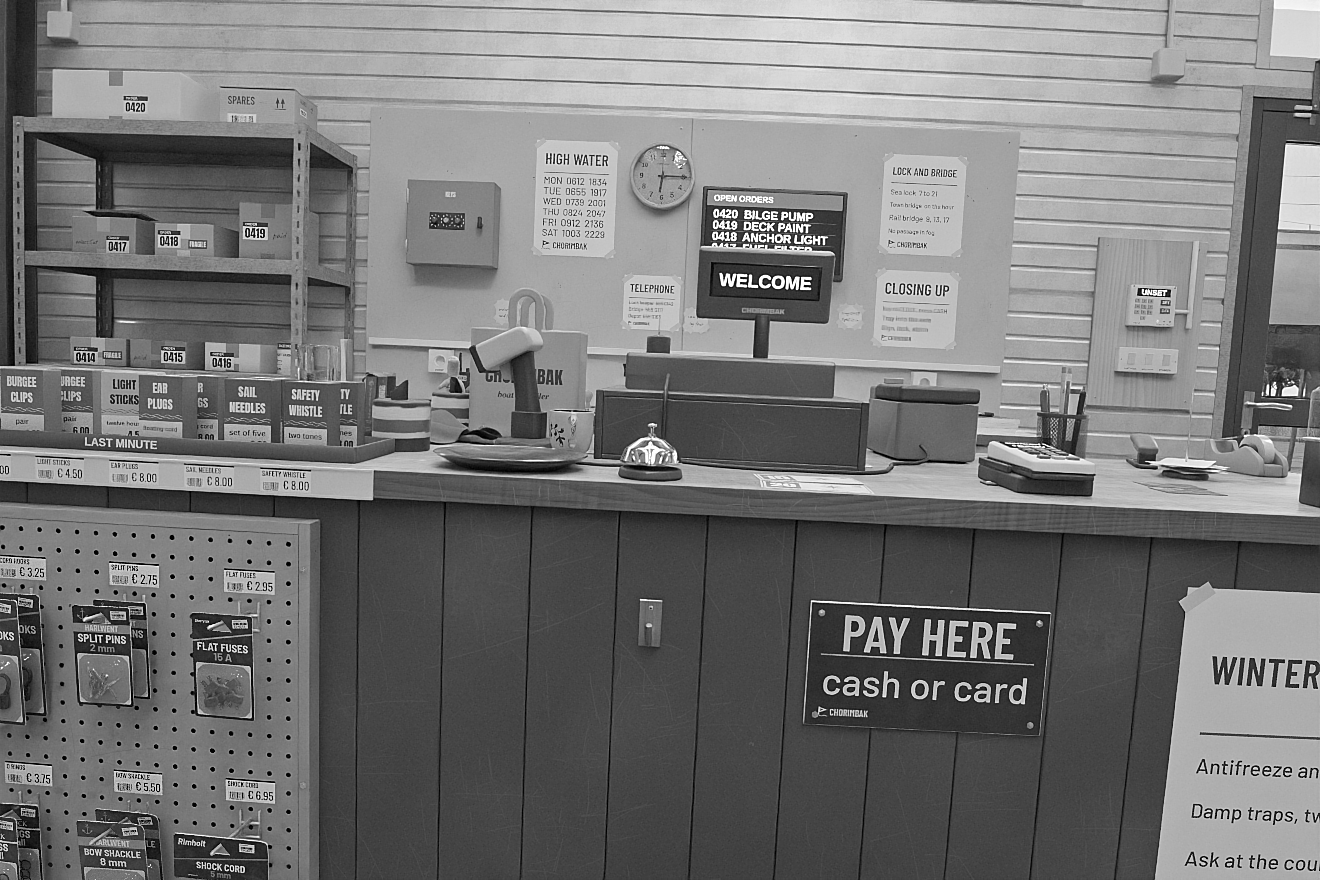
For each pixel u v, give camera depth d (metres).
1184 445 3.188
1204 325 3.149
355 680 1.100
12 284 3.241
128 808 1.089
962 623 1.062
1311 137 3.084
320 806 1.116
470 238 3.089
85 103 2.840
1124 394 3.161
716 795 1.097
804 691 1.082
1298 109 3.068
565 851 1.110
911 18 3.088
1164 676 1.066
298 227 2.901
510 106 3.174
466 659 1.092
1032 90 3.096
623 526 1.071
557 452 1.211
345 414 1.186
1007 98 3.102
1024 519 1.034
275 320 3.256
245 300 3.255
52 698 1.083
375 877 1.122
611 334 3.202
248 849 1.013
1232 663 1.060
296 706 1.073
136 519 1.058
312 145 3.000
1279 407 3.108
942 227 3.129
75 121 2.770
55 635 1.075
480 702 1.097
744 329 3.185
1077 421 1.378
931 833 1.093
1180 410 3.178
